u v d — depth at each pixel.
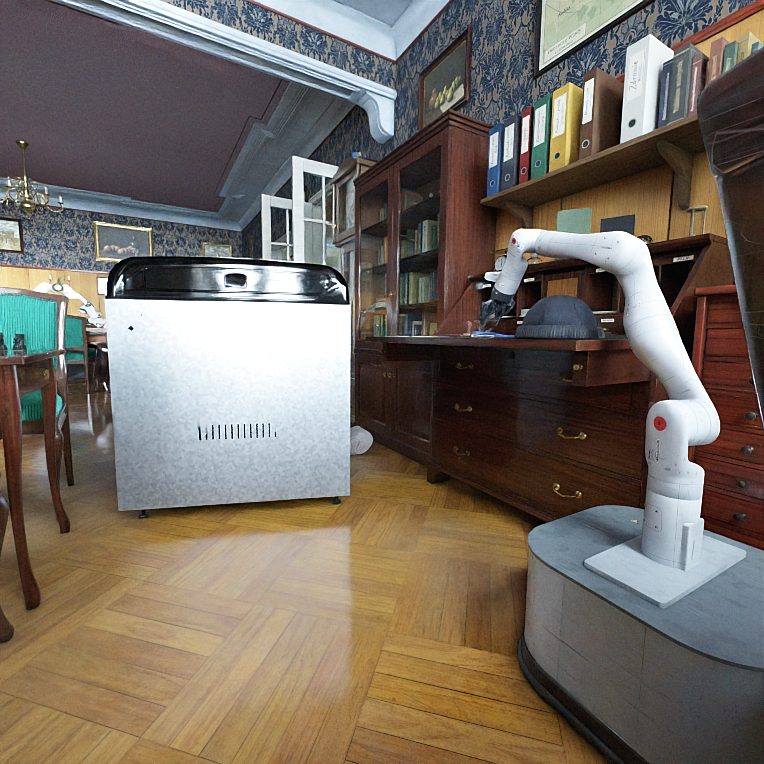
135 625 1.032
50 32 3.041
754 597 0.713
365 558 1.353
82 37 3.089
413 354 1.878
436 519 1.645
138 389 1.494
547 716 0.797
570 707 0.779
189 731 0.759
